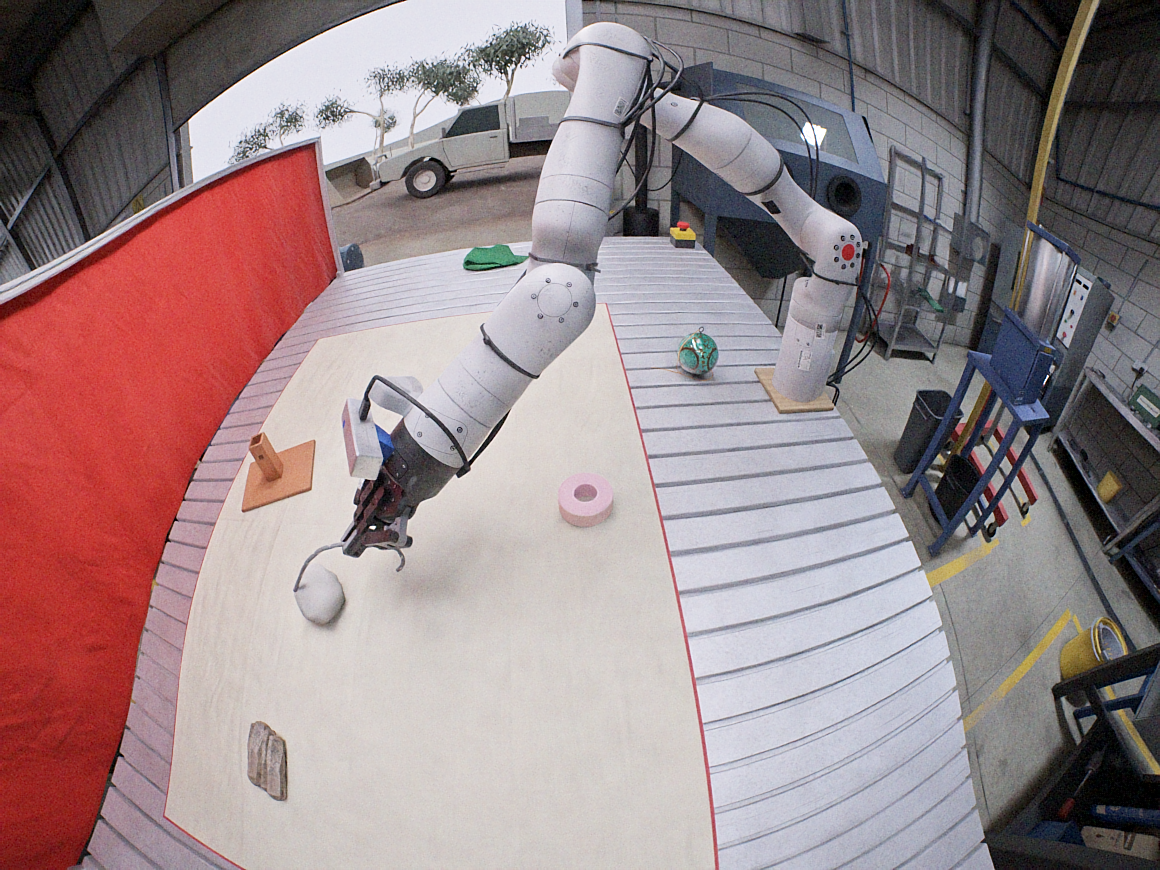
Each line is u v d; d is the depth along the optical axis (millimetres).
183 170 1191
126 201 1035
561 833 251
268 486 569
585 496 563
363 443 326
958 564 1183
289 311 1021
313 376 816
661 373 759
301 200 977
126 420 368
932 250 2007
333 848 178
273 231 860
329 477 596
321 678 360
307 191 997
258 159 643
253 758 223
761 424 654
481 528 529
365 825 222
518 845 237
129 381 374
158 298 435
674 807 268
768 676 367
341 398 746
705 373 731
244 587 435
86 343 227
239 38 649
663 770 303
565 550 503
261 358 902
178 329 530
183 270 507
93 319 235
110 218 1025
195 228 505
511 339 346
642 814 265
